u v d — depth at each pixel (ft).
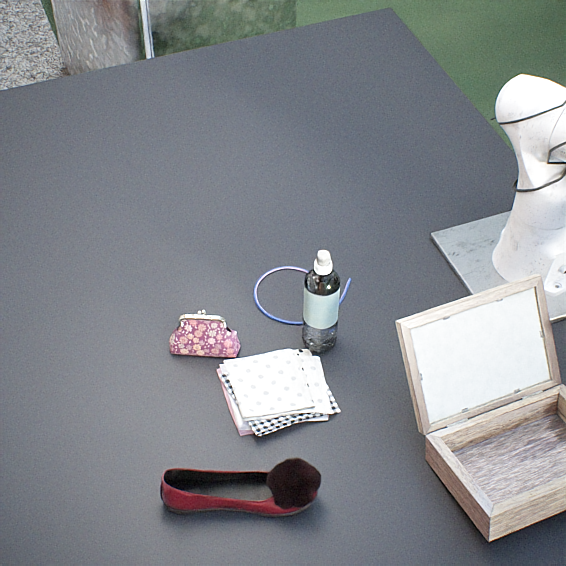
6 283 6.212
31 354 5.826
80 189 6.818
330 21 8.270
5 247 6.429
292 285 6.219
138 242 6.469
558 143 5.392
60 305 6.090
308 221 6.617
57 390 5.649
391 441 5.430
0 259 6.355
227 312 6.061
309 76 7.737
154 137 7.209
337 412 5.543
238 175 6.930
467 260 6.320
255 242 6.478
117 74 7.736
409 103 7.510
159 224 6.587
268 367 5.702
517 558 4.960
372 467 5.316
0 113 7.389
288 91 7.602
